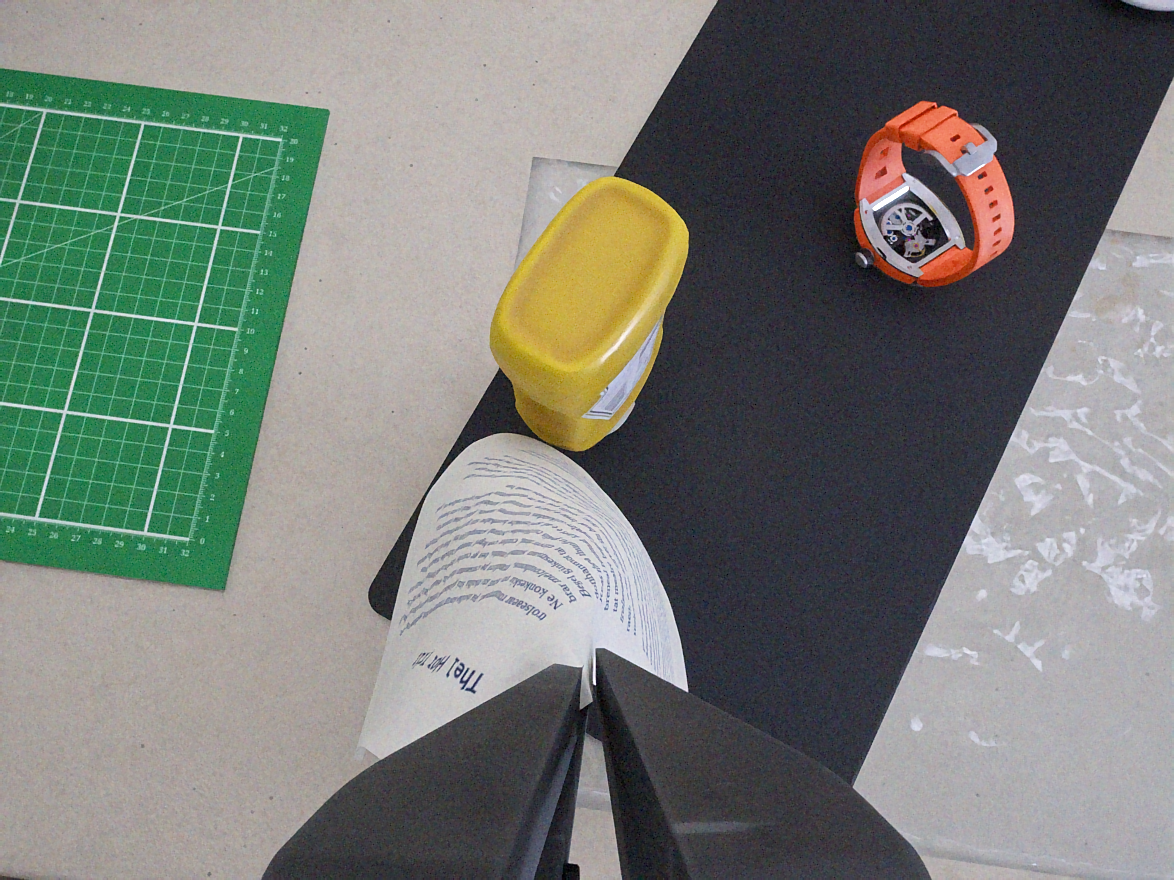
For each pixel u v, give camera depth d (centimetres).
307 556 37.3
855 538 37.3
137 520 37.2
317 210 40.7
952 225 39.0
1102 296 40.1
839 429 38.3
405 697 14.6
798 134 41.4
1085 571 37.4
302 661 36.3
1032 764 35.7
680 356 39.0
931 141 33.2
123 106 41.3
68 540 36.9
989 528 37.8
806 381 38.8
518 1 43.1
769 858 6.8
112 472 37.6
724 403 38.5
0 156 40.7
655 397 38.6
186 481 37.5
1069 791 35.5
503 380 38.7
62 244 39.8
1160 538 37.8
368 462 38.1
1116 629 36.9
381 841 7.1
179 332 39.0
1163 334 39.7
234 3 43.0
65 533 37.0
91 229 40.0
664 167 40.9
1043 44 42.5
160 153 40.8
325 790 35.3
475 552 19.0
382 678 23.5
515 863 7.2
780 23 42.7
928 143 33.3
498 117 41.8
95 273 39.5
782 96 41.8
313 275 40.0
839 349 39.1
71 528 37.1
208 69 42.2
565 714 10.6
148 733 35.7
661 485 37.7
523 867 7.7
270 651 36.4
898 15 42.8
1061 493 38.1
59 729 35.7
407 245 40.3
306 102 41.8
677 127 41.4
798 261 40.0
